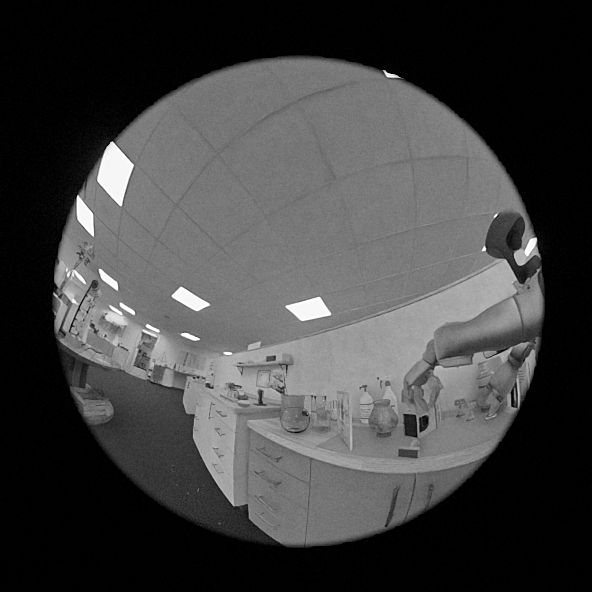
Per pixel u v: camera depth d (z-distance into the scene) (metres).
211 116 0.329
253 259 1.406
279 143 0.566
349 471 0.233
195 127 0.360
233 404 0.785
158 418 1.266
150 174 0.516
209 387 1.396
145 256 1.240
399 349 0.736
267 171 0.722
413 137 0.376
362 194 0.822
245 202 0.905
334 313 2.355
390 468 0.171
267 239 1.202
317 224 1.068
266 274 1.598
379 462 0.200
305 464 0.322
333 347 1.095
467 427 0.149
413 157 0.495
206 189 0.774
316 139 0.538
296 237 1.182
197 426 1.112
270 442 0.464
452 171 0.439
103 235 0.748
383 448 0.267
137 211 0.737
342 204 0.904
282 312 2.380
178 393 3.642
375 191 0.785
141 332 4.040
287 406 0.710
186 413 2.072
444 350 0.139
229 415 0.746
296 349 1.384
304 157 0.645
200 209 0.905
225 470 0.498
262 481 0.354
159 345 4.482
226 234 1.140
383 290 1.764
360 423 0.583
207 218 0.985
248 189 0.822
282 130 0.493
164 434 0.930
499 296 0.334
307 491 0.243
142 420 0.922
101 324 2.442
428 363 0.251
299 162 0.674
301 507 0.197
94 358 0.502
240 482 0.433
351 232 1.101
